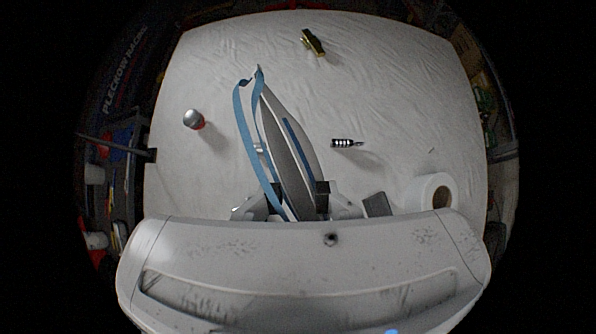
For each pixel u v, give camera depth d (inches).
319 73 22.22
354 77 21.85
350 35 22.72
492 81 22.69
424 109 20.74
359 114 21.26
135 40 31.93
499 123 24.84
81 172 32.07
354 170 20.60
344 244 2.87
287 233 3.17
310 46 22.22
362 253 2.67
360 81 21.74
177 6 74.55
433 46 21.77
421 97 20.95
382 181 20.22
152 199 22.07
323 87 21.95
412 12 34.55
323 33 23.02
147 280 2.17
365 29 22.75
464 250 2.15
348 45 22.51
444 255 2.26
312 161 6.24
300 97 22.00
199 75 23.66
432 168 19.86
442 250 2.35
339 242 2.92
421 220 3.04
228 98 22.72
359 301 2.06
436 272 2.06
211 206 21.29
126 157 24.16
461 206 18.84
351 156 20.79
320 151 21.10
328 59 22.40
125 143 23.97
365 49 22.28
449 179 15.57
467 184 19.07
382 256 2.56
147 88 59.64
